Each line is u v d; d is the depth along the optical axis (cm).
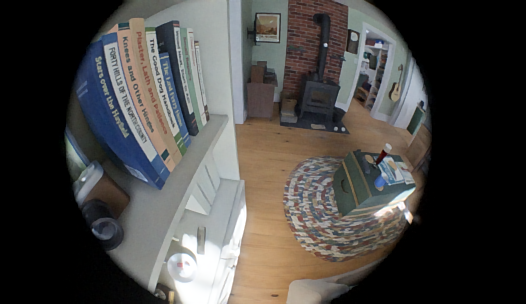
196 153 22.7
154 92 13.6
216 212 42.2
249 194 111.6
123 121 9.8
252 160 144.2
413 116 170.5
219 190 49.7
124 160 13.4
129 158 12.2
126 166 14.7
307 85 178.8
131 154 11.2
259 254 70.1
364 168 74.6
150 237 10.4
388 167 69.5
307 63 208.8
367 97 264.6
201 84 25.5
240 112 189.8
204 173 36.9
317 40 176.2
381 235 55.8
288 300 29.9
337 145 160.9
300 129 191.1
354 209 68.2
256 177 126.4
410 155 112.9
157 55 12.3
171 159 19.1
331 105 188.9
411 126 181.3
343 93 227.5
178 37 15.2
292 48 188.7
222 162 47.3
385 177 57.1
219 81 28.4
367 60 264.1
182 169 19.7
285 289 45.9
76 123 10.7
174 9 17.4
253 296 42.9
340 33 153.5
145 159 13.4
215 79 28.2
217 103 32.2
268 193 112.0
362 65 296.9
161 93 15.0
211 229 36.9
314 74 170.7
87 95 6.8
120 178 16.5
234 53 138.0
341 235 71.4
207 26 20.4
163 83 14.9
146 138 13.6
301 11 148.2
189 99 22.6
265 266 62.3
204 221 39.1
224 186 51.3
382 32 110.3
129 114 10.6
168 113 17.1
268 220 91.9
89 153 14.7
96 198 7.8
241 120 198.3
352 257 52.3
